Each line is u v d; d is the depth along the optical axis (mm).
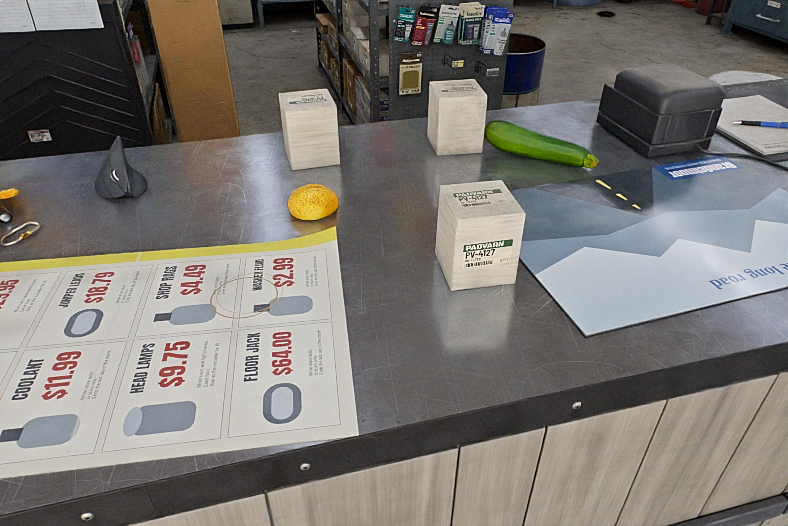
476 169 994
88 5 2113
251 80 4271
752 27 4970
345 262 778
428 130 1082
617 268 765
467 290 731
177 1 2395
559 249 799
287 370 614
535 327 677
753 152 1044
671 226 846
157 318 677
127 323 670
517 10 5959
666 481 780
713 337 664
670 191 929
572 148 984
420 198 915
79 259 779
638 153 1045
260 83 4221
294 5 5940
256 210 885
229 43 5012
